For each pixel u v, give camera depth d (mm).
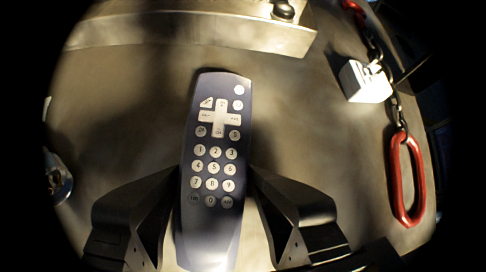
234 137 135
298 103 182
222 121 138
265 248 134
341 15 263
